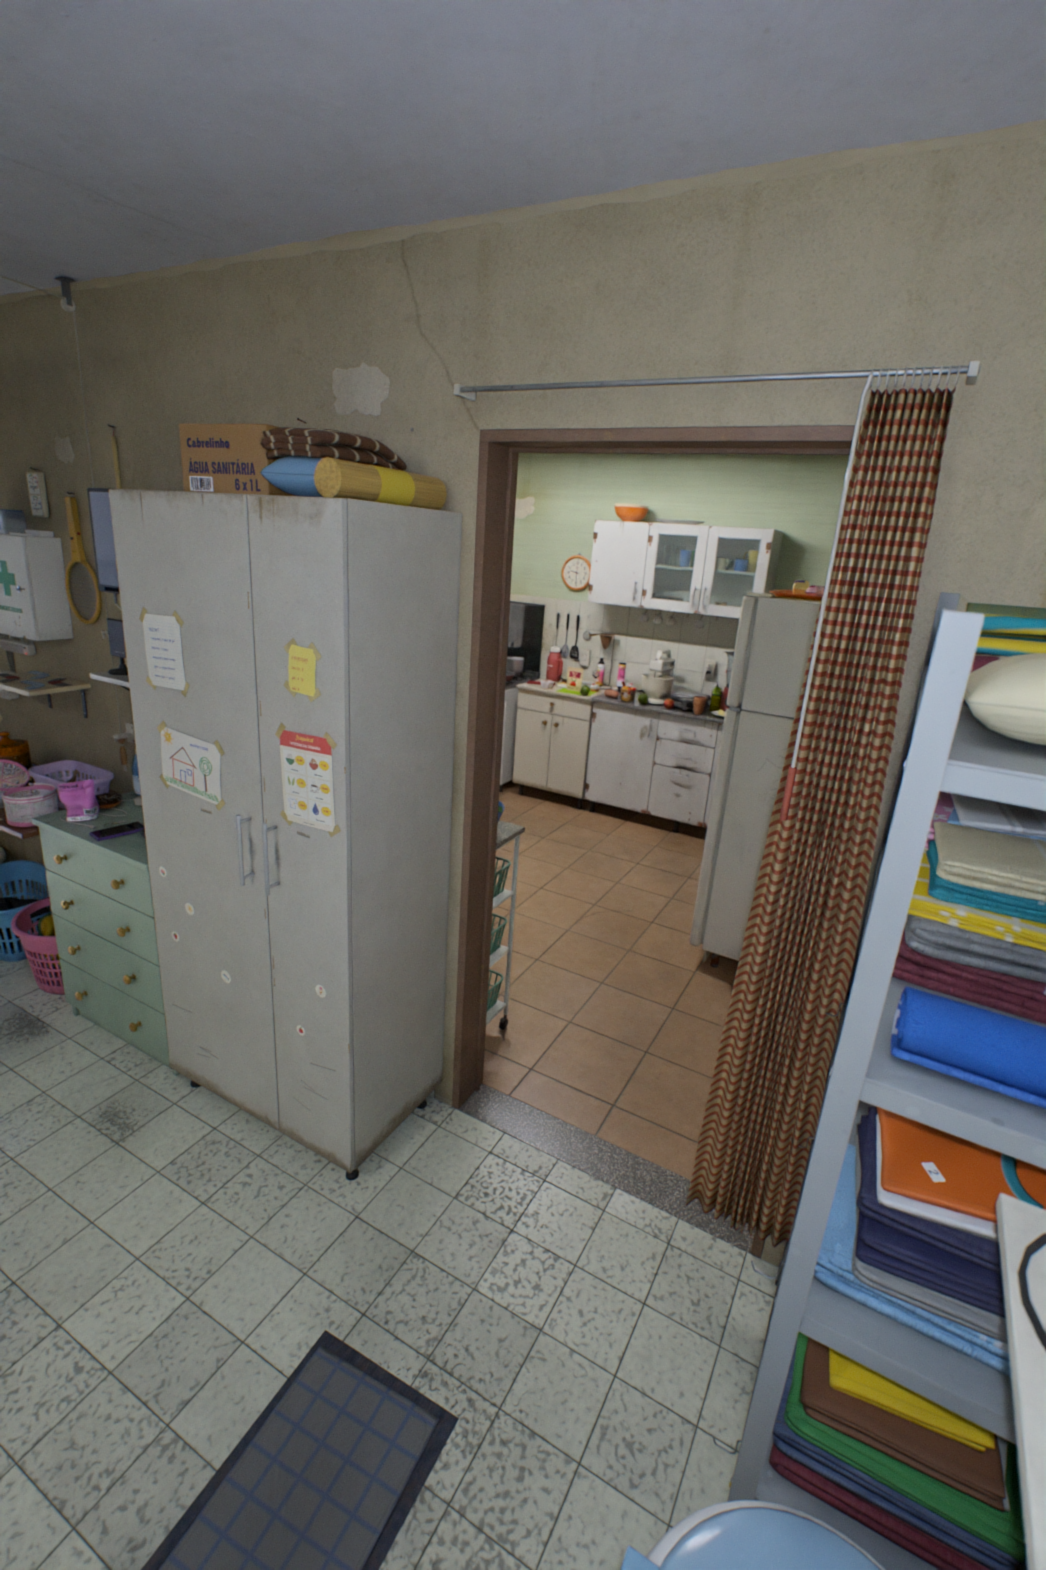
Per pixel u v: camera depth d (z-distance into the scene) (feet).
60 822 8.059
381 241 5.879
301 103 4.129
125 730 9.263
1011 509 4.321
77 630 9.257
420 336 5.922
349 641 5.240
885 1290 3.012
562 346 5.378
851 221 4.355
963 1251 2.964
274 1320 5.702
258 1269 6.086
